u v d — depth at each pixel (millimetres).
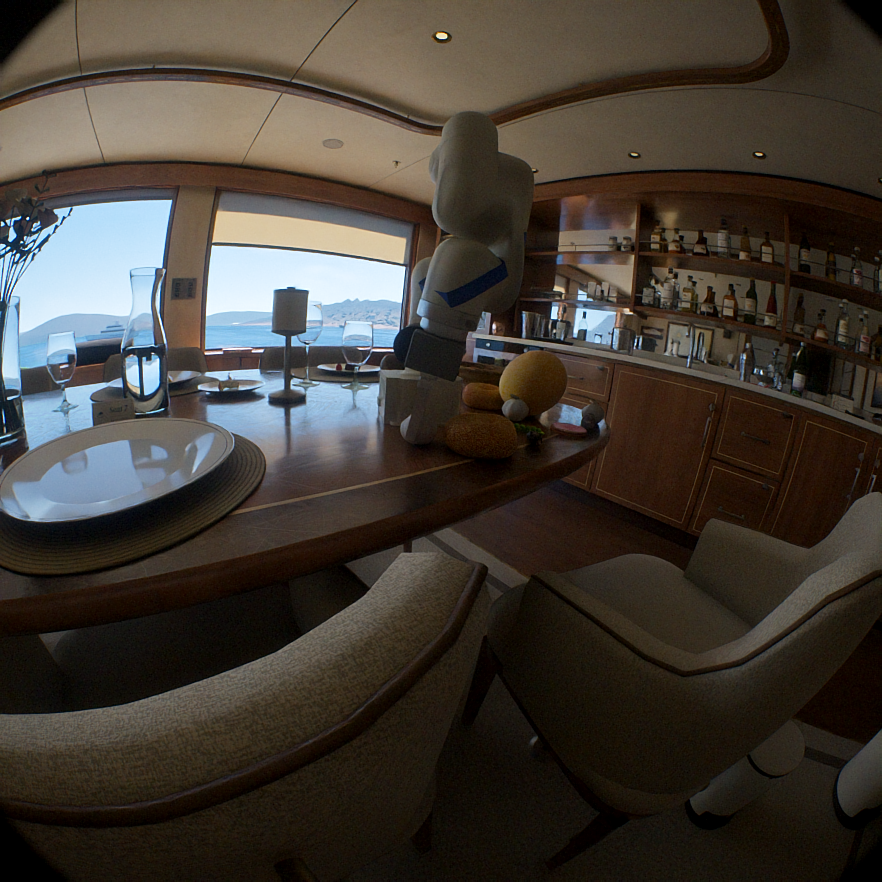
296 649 92
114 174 1192
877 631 712
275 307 615
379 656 93
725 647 220
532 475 433
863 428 867
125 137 951
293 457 400
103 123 709
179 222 1749
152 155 1291
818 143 592
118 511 188
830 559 341
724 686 189
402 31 741
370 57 902
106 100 551
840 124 383
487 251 380
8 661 104
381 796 92
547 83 1026
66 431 360
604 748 287
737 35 332
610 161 1633
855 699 470
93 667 253
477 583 132
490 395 757
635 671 269
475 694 661
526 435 601
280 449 419
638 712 259
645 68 739
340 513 294
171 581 176
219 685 71
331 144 1721
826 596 140
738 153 1037
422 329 422
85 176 1028
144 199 1517
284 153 1772
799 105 467
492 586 1329
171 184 1536
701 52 513
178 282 1907
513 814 493
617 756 270
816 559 375
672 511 1652
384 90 1174
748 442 1322
